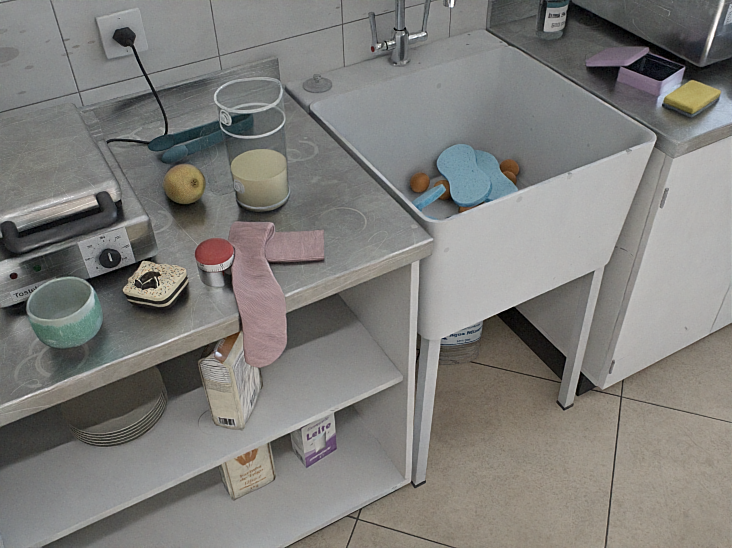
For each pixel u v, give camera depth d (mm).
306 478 1840
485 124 1938
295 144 1520
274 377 1590
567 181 1433
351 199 1378
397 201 1401
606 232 1633
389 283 1473
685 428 2067
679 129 1529
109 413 1464
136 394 1497
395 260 1274
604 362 1992
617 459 1999
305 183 1419
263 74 1659
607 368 1984
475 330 2149
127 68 1517
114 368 1103
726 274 1995
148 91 1554
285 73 1707
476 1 1855
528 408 2130
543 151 1834
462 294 1503
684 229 1733
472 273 1472
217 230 1319
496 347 2304
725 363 2236
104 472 1426
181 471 1424
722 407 2117
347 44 1743
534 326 2230
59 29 1408
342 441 1918
